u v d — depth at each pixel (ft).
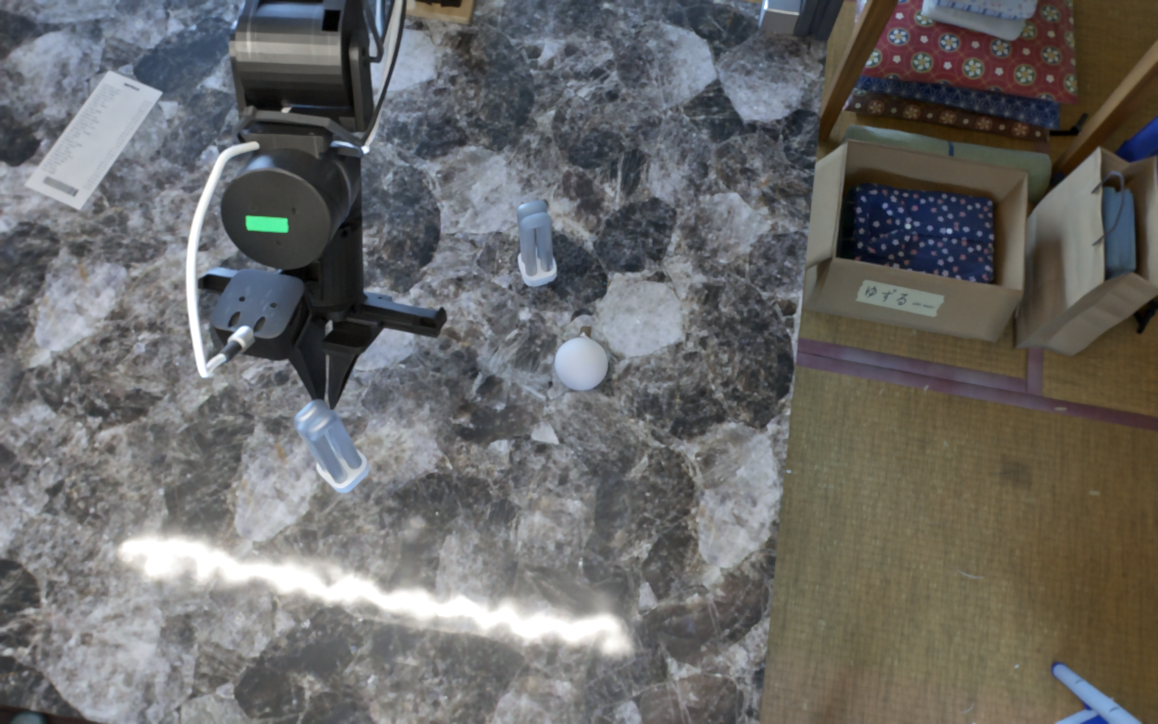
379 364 3.113
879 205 5.742
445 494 2.977
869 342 6.056
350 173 1.901
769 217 3.327
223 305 1.859
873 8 5.267
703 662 2.829
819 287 5.781
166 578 2.872
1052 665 5.407
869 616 5.494
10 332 3.118
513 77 3.492
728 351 3.158
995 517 5.703
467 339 3.149
